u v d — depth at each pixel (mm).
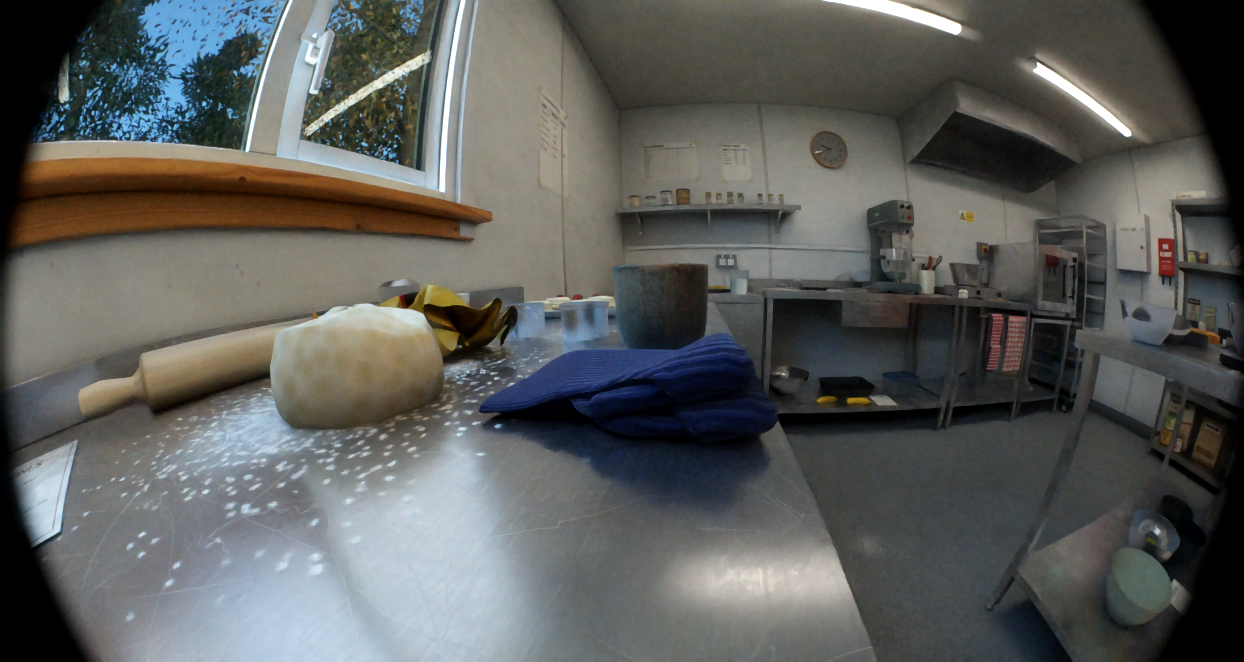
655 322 272
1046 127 879
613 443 147
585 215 1699
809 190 2177
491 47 760
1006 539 671
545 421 172
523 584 69
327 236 416
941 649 435
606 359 219
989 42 643
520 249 1074
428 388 190
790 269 2323
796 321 2380
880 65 1290
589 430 161
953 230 1910
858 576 835
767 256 2345
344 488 98
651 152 2379
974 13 535
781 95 1958
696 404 141
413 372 178
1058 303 1215
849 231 2161
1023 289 1435
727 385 133
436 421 169
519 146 1010
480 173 825
